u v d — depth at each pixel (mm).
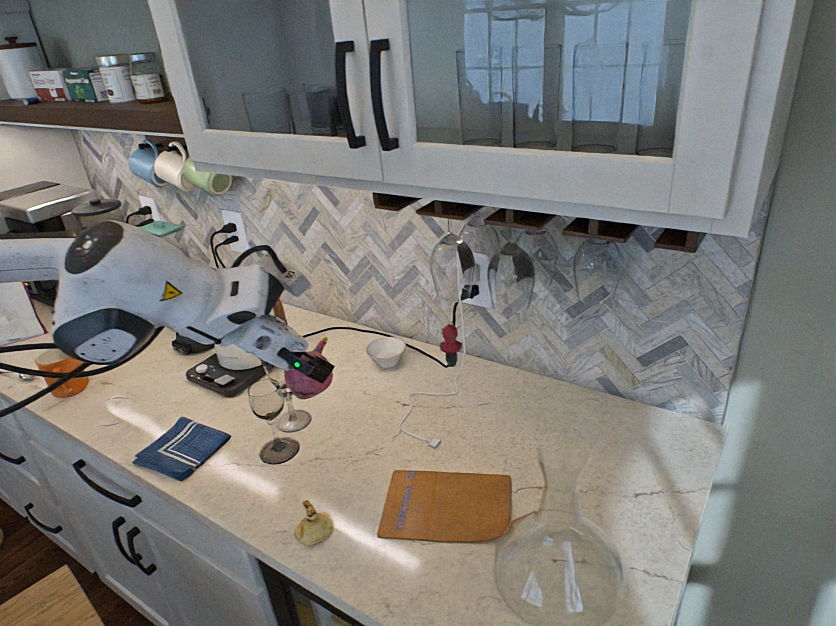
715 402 1068
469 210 868
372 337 1475
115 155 1839
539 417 1146
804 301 917
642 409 1142
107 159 1876
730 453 1106
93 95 1462
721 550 1217
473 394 1229
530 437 1096
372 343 1372
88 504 1516
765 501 1109
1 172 1781
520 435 1104
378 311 1472
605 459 1030
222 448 1141
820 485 1035
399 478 1024
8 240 671
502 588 823
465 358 1354
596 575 829
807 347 944
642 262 1028
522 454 1058
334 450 1109
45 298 1782
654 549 859
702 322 1015
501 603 803
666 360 1086
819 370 950
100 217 1735
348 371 1346
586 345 1170
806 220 866
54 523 1871
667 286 1022
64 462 1457
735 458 1105
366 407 1220
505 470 1026
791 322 941
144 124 1269
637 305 1070
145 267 607
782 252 903
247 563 1047
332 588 845
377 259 1393
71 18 1663
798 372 970
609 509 931
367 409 1213
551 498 961
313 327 1546
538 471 1017
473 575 845
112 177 1908
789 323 943
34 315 1612
